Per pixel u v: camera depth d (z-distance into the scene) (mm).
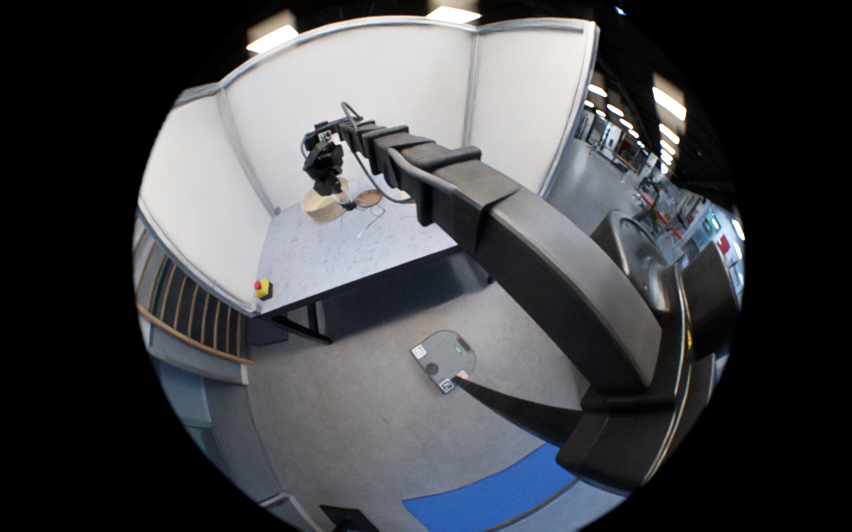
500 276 102
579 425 54
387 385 917
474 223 89
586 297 57
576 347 69
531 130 575
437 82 644
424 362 893
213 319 543
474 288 1351
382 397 864
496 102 651
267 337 888
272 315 504
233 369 548
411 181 136
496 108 676
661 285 51
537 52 280
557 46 194
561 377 909
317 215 667
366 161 893
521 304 97
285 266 584
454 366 884
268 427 460
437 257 704
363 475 453
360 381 911
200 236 202
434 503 328
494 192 87
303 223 735
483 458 600
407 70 537
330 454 513
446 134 953
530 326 1167
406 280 1374
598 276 62
